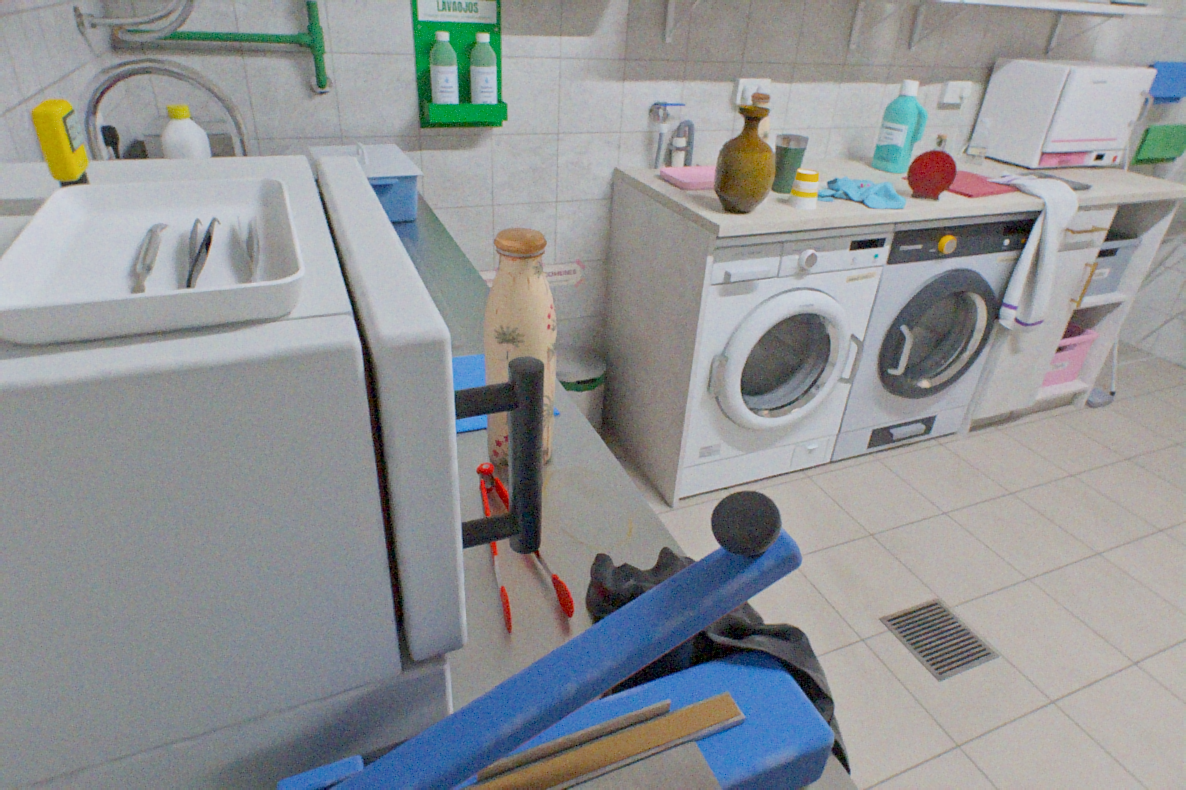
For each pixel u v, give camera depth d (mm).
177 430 307
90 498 306
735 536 363
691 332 1868
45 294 336
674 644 380
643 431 2248
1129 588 1951
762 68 2191
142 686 364
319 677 410
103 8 1499
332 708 426
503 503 720
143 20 1305
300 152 1791
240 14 1606
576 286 2300
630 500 750
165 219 442
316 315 343
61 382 280
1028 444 2575
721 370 1925
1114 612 1868
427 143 1903
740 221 1701
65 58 1155
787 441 2229
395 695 443
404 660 448
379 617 406
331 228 539
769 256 1833
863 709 1568
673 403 2026
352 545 374
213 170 568
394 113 1835
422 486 376
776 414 2098
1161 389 3022
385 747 463
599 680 368
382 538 381
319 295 363
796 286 1927
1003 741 1519
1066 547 2087
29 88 960
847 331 2026
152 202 450
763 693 482
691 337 1872
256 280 352
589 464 802
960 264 2151
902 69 2400
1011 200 2053
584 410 2242
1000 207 2022
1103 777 1460
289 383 317
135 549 326
